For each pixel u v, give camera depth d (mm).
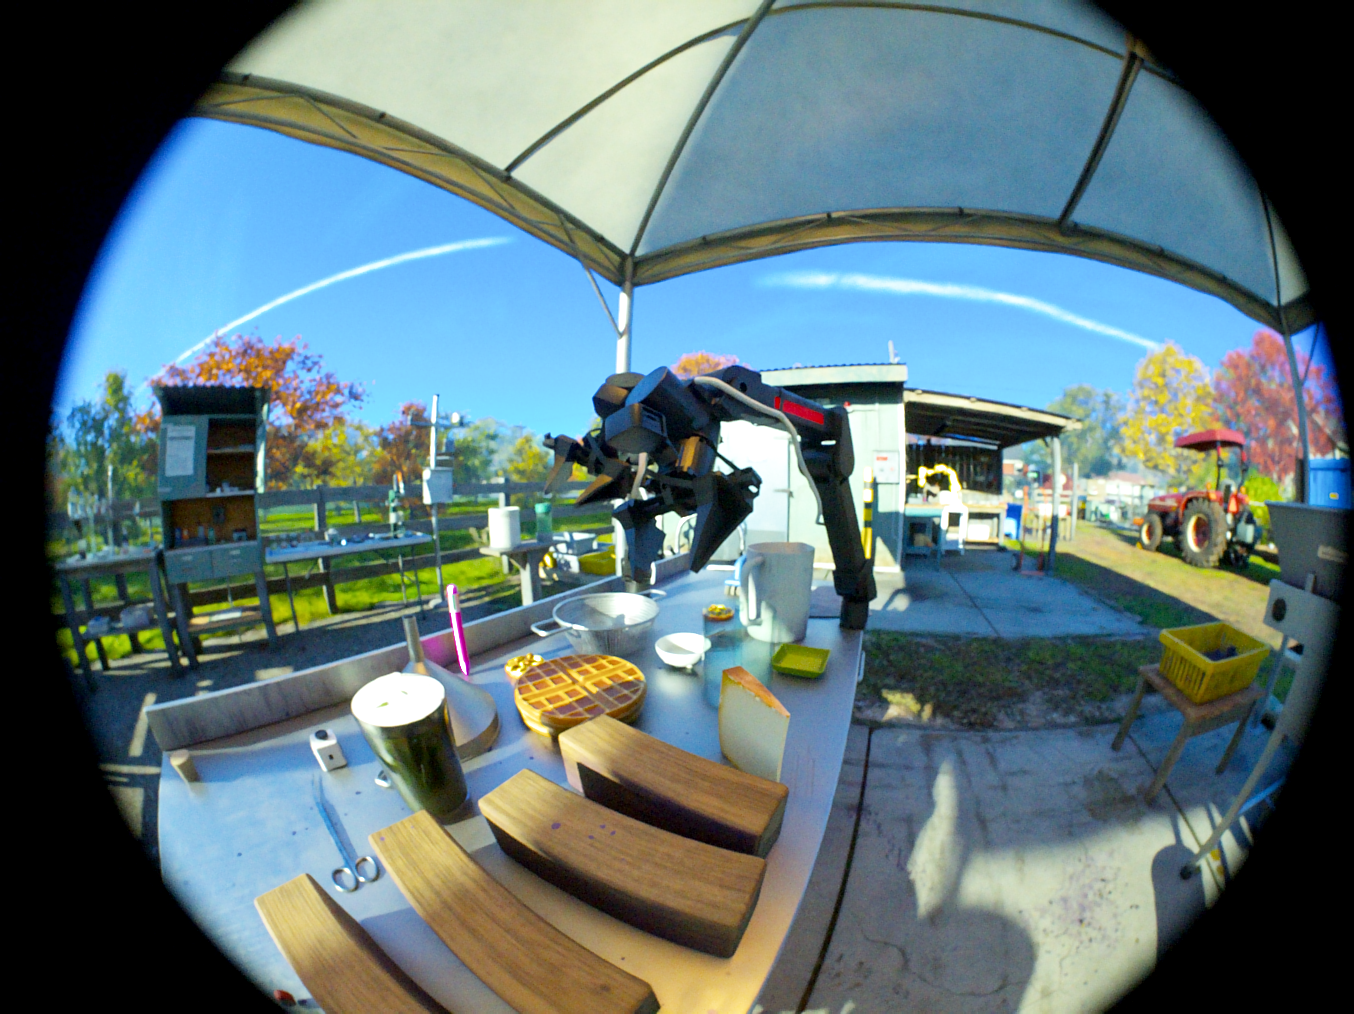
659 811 226
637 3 272
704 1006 75
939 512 4309
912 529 5028
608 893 140
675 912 122
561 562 4209
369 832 152
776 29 395
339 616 2300
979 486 5868
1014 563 3990
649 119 737
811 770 316
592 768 263
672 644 610
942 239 918
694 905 125
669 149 894
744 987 89
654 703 460
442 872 113
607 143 790
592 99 586
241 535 1302
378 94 257
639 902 131
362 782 206
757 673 544
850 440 581
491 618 588
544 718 356
